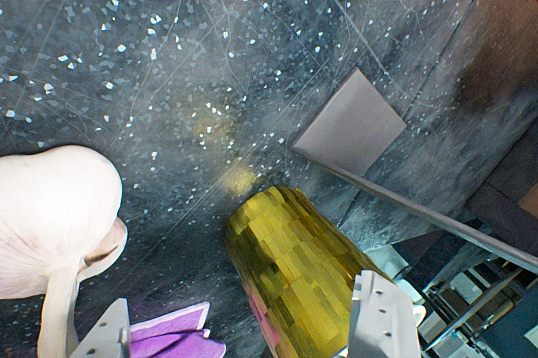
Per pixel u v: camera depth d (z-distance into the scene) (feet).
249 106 0.506
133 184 0.489
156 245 0.597
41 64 0.340
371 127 0.685
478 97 0.854
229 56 0.438
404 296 0.333
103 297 0.614
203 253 0.684
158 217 0.556
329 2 0.462
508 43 0.762
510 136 1.149
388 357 0.248
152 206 0.535
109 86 0.386
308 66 0.514
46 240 0.319
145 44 0.377
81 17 0.332
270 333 0.528
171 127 0.461
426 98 0.736
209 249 0.685
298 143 0.602
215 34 0.410
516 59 0.828
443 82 0.730
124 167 0.464
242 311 0.955
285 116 0.556
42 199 0.314
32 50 0.329
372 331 0.277
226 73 0.451
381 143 0.743
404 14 0.546
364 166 0.769
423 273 2.080
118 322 0.293
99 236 0.348
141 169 0.480
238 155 0.559
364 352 0.252
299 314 0.489
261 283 0.552
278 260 0.546
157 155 0.478
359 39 0.531
